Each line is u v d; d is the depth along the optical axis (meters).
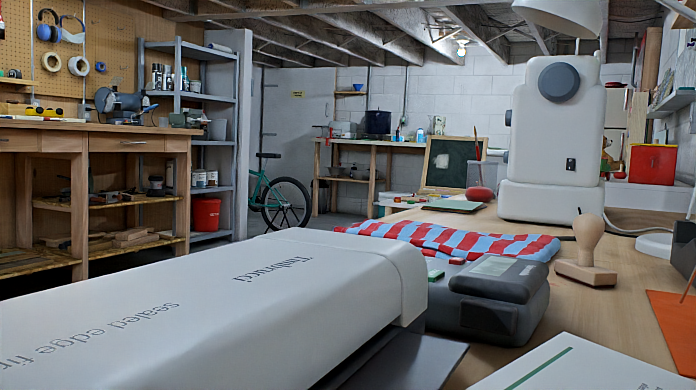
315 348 0.221
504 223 0.990
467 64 5.775
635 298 0.521
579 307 0.482
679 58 2.469
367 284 0.277
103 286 0.229
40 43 3.184
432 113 5.973
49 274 3.224
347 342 0.249
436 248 0.640
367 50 5.692
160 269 0.261
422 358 0.272
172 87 4.111
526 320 0.366
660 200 1.785
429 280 0.404
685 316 0.463
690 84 2.066
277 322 0.205
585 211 0.944
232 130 4.376
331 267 0.282
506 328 0.356
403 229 0.754
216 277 0.251
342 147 6.411
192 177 4.108
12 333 0.173
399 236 0.672
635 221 1.110
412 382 0.245
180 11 3.830
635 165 1.861
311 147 6.568
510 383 0.251
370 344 0.288
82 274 2.957
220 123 4.234
